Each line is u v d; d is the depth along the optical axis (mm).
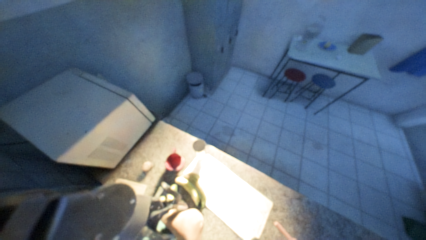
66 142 385
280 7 1428
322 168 1371
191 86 1660
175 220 258
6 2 428
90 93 498
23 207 95
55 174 622
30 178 512
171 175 542
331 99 1925
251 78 2181
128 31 815
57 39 563
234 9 1372
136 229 176
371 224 1114
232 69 2315
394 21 1140
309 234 440
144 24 890
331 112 1789
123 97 498
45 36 530
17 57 492
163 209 232
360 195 1235
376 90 1625
